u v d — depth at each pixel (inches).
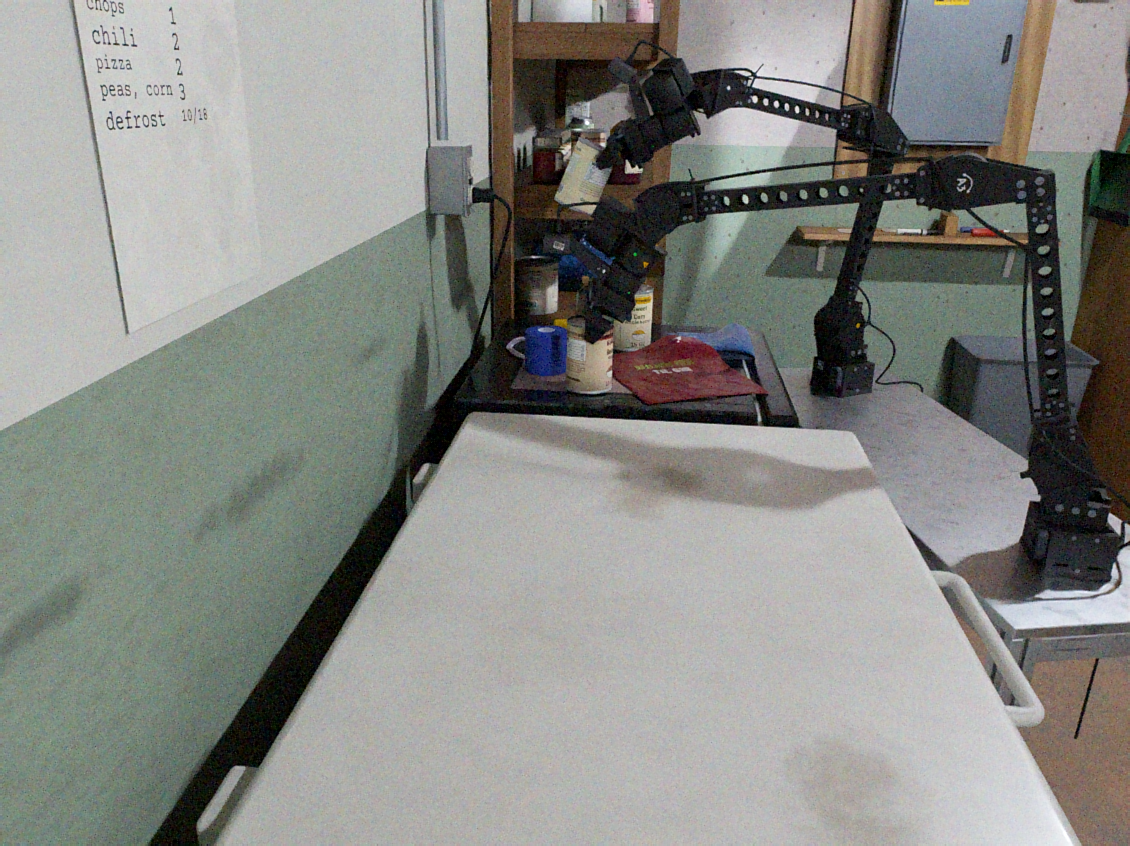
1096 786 69.95
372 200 43.62
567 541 36.91
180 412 26.64
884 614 32.11
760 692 27.87
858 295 122.06
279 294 33.29
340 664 28.93
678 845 22.22
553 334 58.04
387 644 29.99
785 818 23.09
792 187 47.78
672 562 35.40
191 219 26.52
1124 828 66.02
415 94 50.26
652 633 30.79
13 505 19.77
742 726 26.38
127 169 23.20
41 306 20.34
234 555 30.70
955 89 107.25
